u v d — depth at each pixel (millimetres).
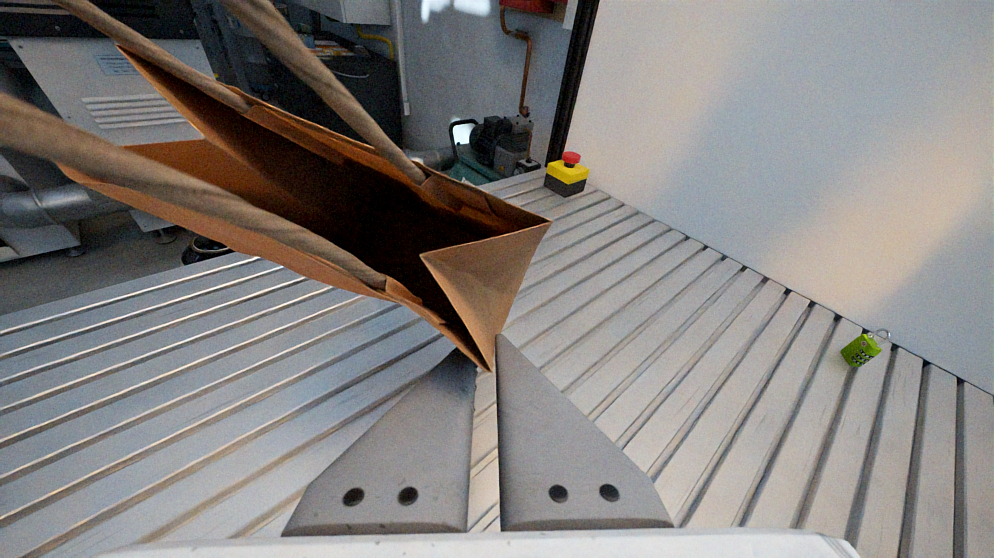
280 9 2787
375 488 81
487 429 351
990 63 380
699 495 338
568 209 720
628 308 516
